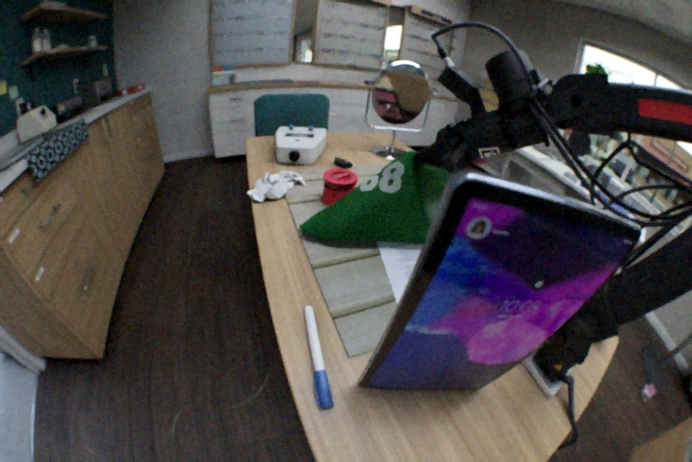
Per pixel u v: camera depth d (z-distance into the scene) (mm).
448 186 90
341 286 354
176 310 1030
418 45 2491
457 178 87
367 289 353
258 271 1309
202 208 1723
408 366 189
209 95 1859
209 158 2468
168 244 1382
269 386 827
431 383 217
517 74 198
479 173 86
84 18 701
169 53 1701
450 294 124
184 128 2243
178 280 1177
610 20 744
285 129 773
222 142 2180
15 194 310
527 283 112
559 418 172
